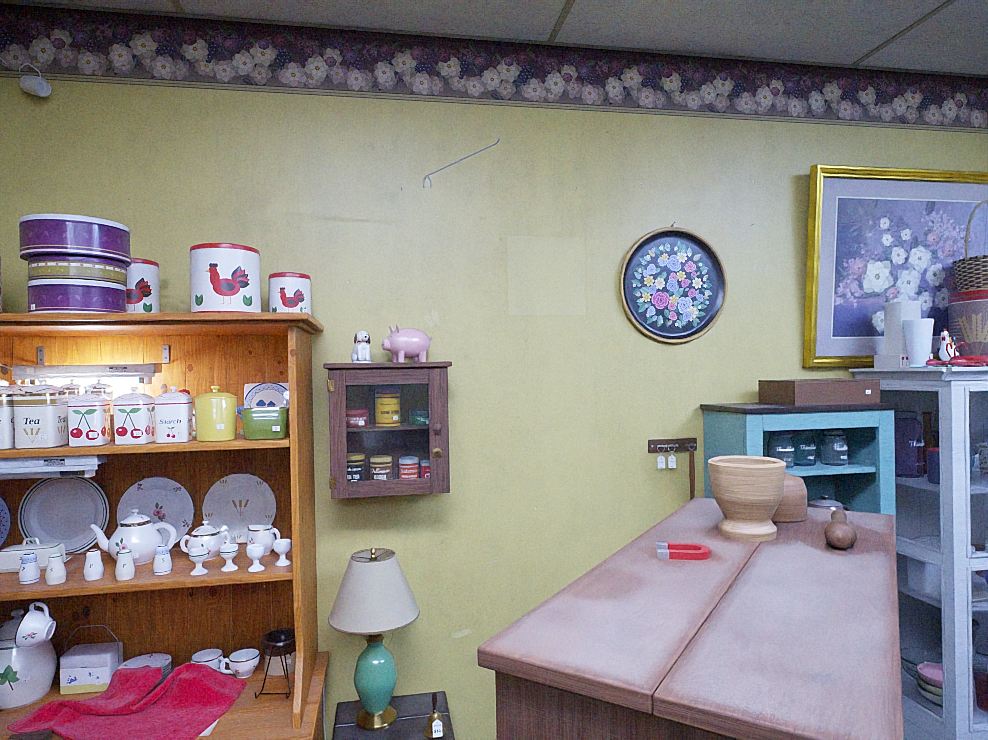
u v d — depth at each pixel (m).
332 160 2.097
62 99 1.952
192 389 1.997
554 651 0.564
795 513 1.012
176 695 1.761
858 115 2.447
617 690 0.504
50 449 1.587
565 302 2.241
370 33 2.116
